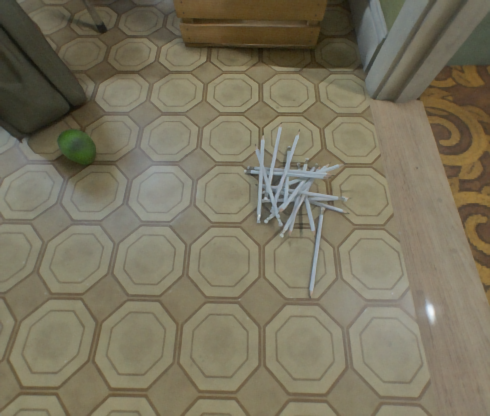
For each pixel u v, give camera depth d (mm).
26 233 507
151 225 509
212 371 412
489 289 453
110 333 436
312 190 533
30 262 485
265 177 504
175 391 402
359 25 694
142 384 407
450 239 484
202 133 594
